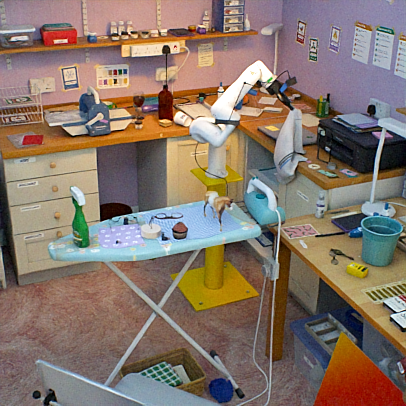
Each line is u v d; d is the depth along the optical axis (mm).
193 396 2356
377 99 3493
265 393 2958
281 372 3089
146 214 2672
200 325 3417
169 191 3811
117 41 3695
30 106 3867
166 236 2503
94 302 3597
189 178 3839
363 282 2457
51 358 3161
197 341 3295
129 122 3592
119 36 3824
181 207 2737
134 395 2343
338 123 3306
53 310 3524
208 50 4181
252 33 3999
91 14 3788
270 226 2625
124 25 3894
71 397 1928
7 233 3939
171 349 3235
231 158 3891
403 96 3304
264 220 2603
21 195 3448
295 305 3594
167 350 3227
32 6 3638
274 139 3478
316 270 2557
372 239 2511
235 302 3613
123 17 3872
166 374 2916
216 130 3004
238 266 3963
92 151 3508
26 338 3300
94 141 3455
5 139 3457
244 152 3836
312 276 3299
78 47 3602
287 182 3326
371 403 2501
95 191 3615
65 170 3491
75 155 3478
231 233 2532
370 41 3479
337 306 3374
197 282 3771
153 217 2509
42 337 3309
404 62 3254
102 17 3821
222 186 3431
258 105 4068
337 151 3240
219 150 3336
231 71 4314
